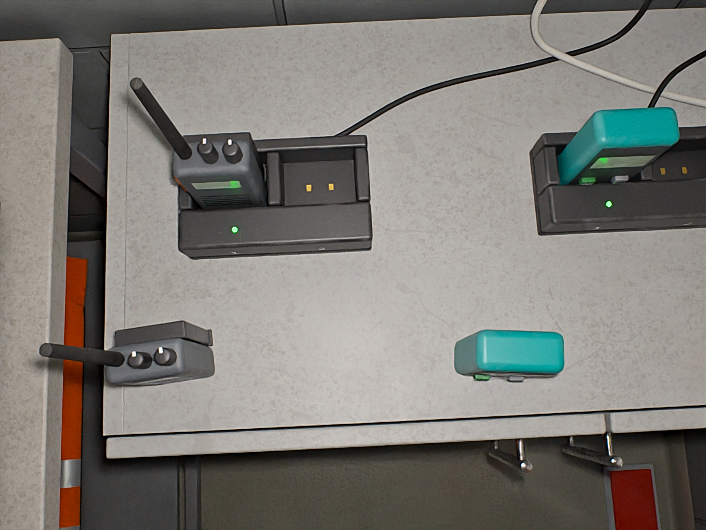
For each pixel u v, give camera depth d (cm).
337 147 56.8
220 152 48.5
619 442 143.6
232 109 62.3
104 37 67.9
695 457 131.4
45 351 35.8
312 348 58.2
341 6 64.6
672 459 140.5
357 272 59.4
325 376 57.7
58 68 63.4
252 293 59.1
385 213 60.4
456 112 62.2
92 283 130.8
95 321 129.4
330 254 59.7
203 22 66.1
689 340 58.2
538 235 60.0
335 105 62.4
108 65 73.6
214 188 51.5
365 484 142.3
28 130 62.1
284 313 58.8
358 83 62.8
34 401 57.4
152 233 60.2
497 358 46.6
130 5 62.6
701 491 129.6
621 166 52.8
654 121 48.5
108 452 56.8
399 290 59.1
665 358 57.9
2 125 62.2
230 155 46.8
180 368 46.9
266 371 57.8
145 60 63.3
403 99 61.8
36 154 61.6
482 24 63.9
